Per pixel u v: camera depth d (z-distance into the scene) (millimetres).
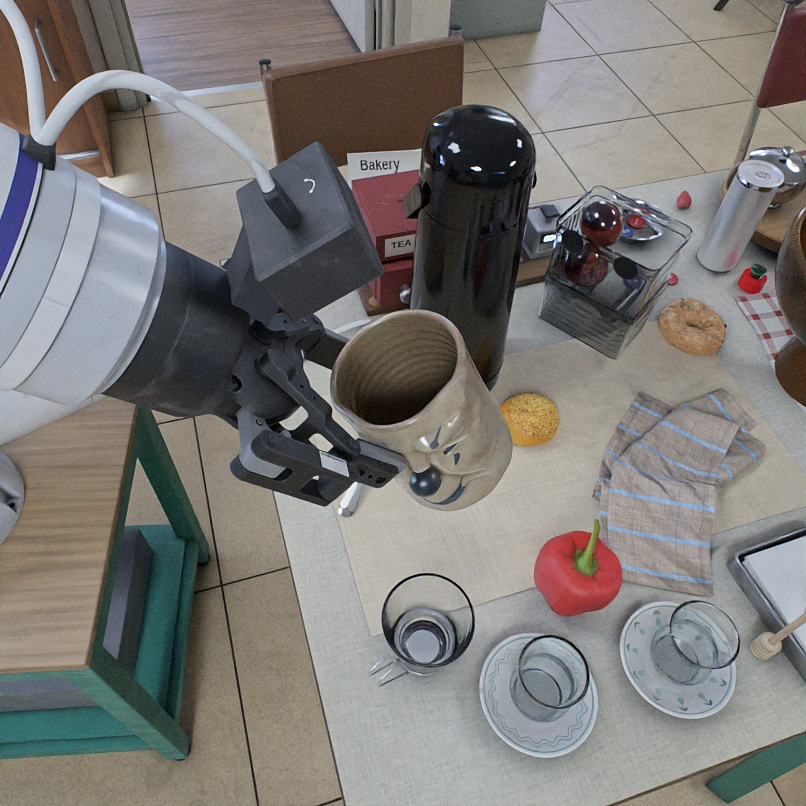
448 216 671
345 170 2388
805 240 875
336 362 418
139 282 274
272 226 296
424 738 655
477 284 725
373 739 653
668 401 900
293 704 1362
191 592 1363
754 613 737
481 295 738
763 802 1286
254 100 2629
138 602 1282
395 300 959
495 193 643
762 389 919
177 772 1286
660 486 791
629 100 2709
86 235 260
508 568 757
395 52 1275
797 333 804
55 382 276
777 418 891
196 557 1415
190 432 1732
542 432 833
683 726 668
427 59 1304
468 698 678
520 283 1016
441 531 781
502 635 715
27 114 2115
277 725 1339
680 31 3056
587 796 631
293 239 285
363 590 738
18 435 819
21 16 269
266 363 342
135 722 1048
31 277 247
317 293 296
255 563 1533
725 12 3178
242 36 2914
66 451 993
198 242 2148
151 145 2440
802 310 773
